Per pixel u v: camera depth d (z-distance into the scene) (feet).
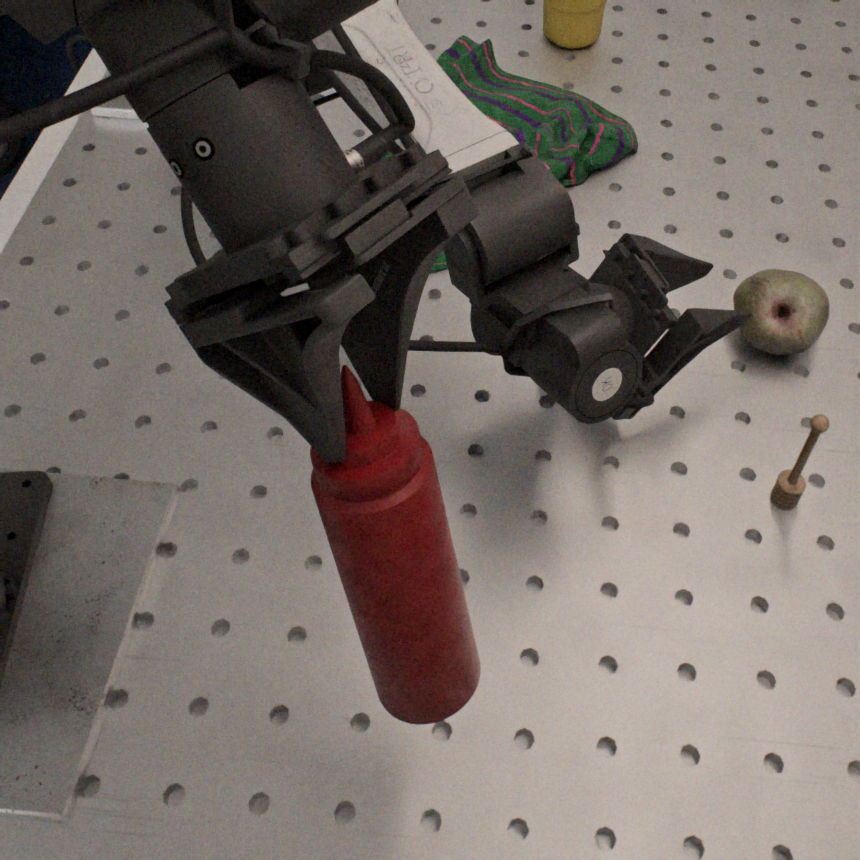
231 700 2.089
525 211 2.024
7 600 2.160
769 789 2.001
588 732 2.064
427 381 2.646
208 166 1.145
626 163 3.243
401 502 1.393
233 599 2.234
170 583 2.255
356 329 1.408
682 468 2.516
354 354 1.441
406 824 1.942
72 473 2.436
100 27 1.119
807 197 3.158
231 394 2.602
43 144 3.247
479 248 2.000
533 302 2.040
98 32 1.125
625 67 3.588
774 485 2.416
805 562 2.329
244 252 1.132
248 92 1.139
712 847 1.929
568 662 2.160
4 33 7.789
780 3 3.889
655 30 3.746
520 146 2.111
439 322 2.781
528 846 1.922
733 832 1.947
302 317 1.089
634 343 2.325
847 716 2.099
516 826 1.979
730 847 1.930
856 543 2.365
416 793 1.979
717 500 2.431
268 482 2.433
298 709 2.080
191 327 1.262
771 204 3.132
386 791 1.980
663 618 2.230
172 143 1.152
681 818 1.961
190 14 1.113
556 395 2.013
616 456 2.507
